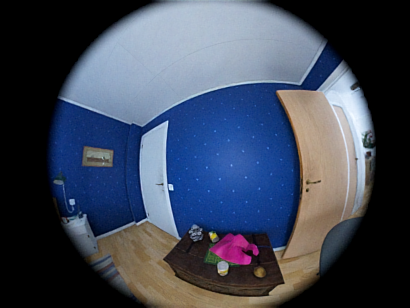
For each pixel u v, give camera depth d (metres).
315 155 0.315
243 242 0.424
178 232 0.836
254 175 0.641
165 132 1.052
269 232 0.484
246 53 0.351
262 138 0.646
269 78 0.594
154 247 0.531
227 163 0.734
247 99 0.721
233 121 0.754
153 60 0.324
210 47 0.322
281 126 0.582
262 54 0.311
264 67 0.461
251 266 0.184
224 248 0.381
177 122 1.006
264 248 0.300
